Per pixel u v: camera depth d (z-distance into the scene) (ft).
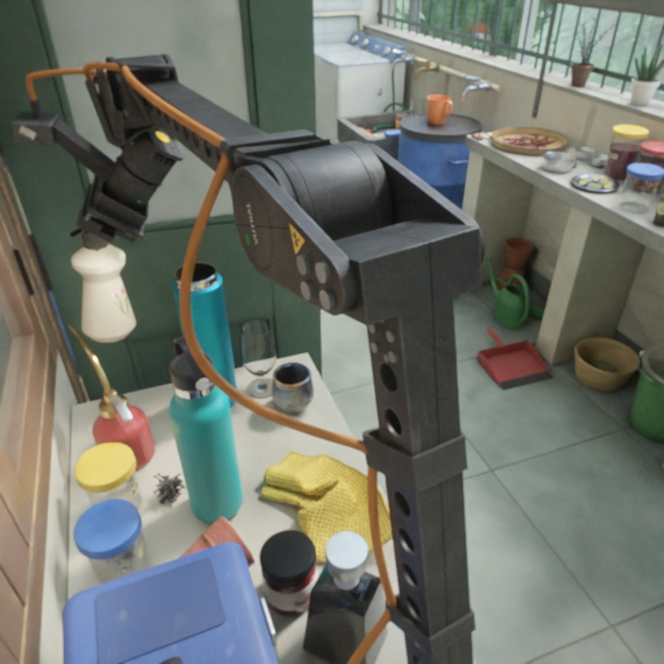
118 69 1.767
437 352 0.908
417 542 1.034
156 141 2.144
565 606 4.961
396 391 0.930
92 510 2.216
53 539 2.239
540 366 7.690
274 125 2.927
